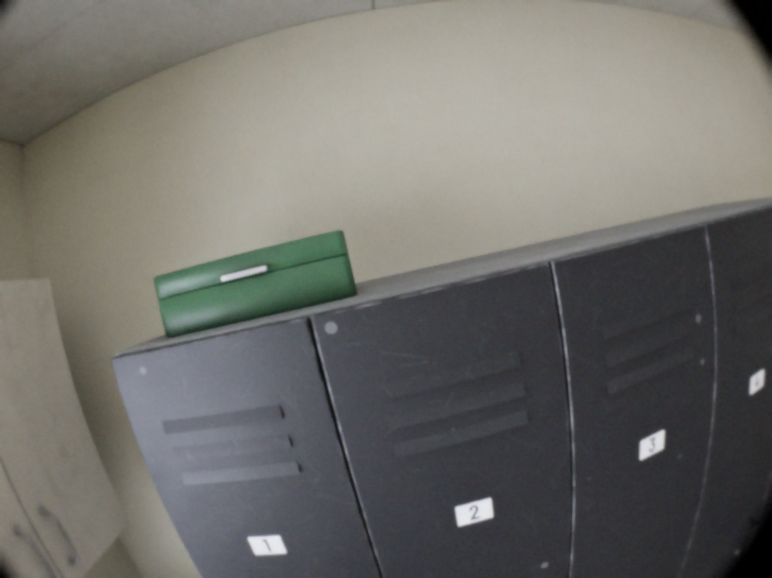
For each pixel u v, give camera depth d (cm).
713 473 51.4
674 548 52.5
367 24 96.1
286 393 50.9
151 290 101.0
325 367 50.6
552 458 51.1
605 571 52.6
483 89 96.9
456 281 51.8
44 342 70.1
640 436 50.9
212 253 100.3
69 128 98.4
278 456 51.5
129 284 101.0
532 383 50.5
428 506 51.7
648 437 50.9
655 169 97.2
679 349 50.0
